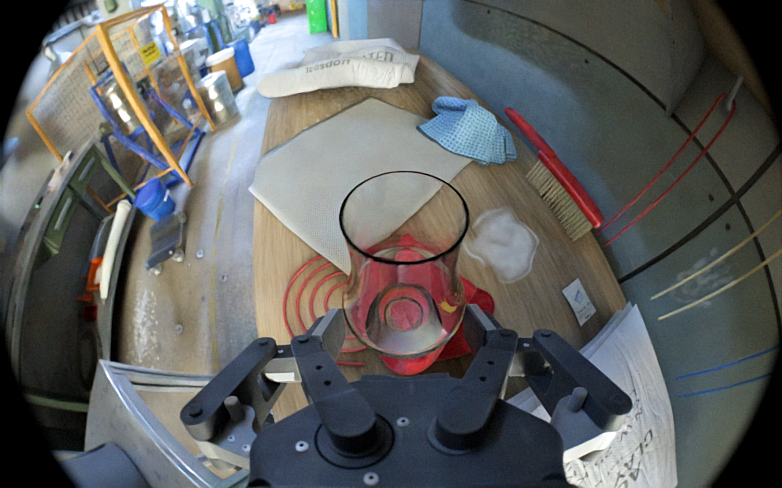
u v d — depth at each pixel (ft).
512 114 1.206
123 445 0.336
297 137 1.330
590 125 0.888
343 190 1.118
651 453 0.260
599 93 0.748
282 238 0.981
